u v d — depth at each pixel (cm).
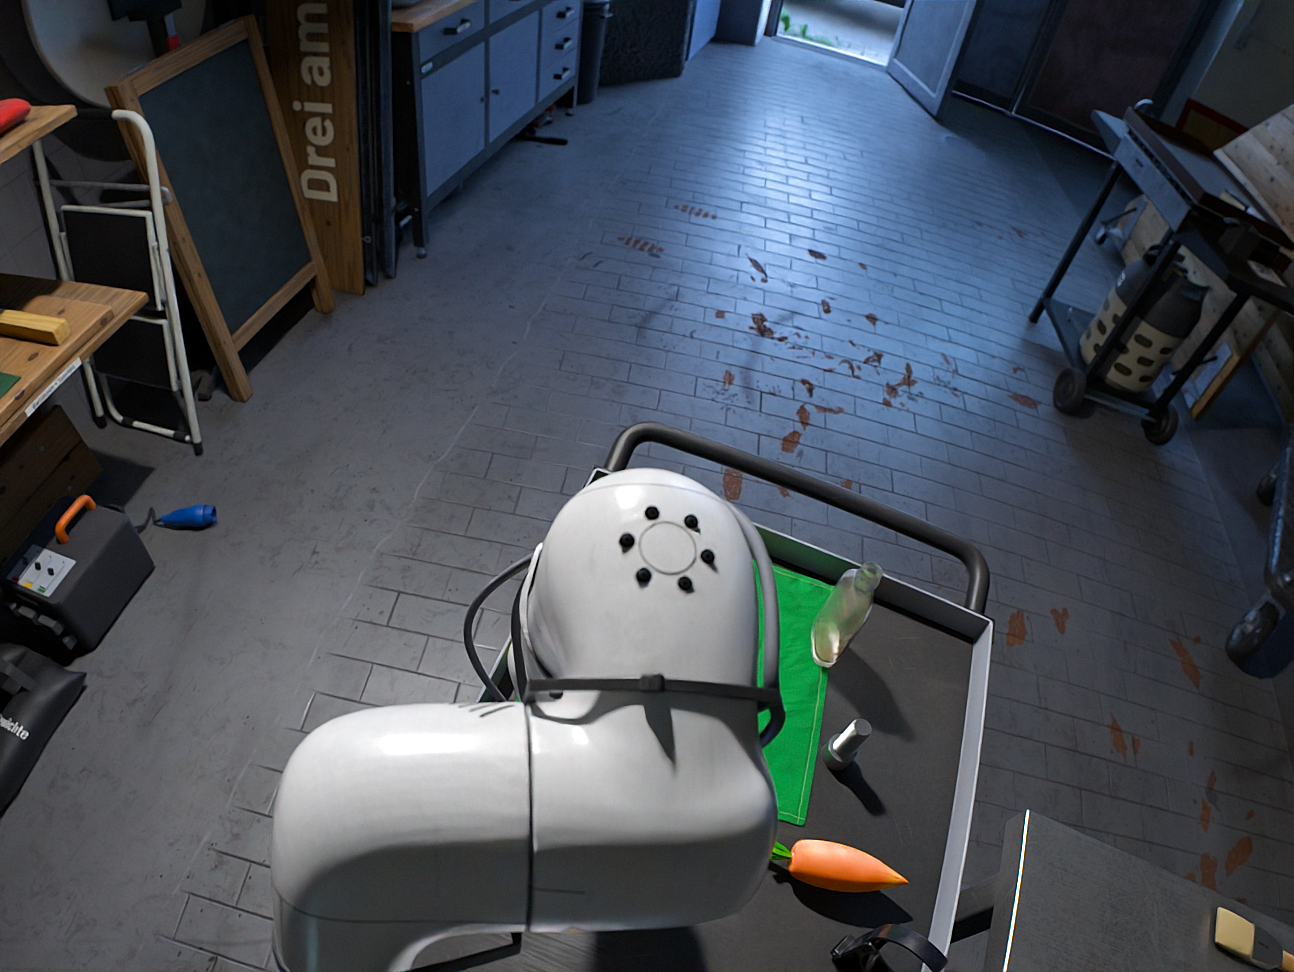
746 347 224.0
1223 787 155.9
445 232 253.9
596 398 210.7
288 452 200.9
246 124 166.1
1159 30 273.6
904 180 294.8
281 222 194.0
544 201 265.7
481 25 202.3
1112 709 166.3
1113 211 308.5
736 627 24.3
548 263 243.8
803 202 274.6
